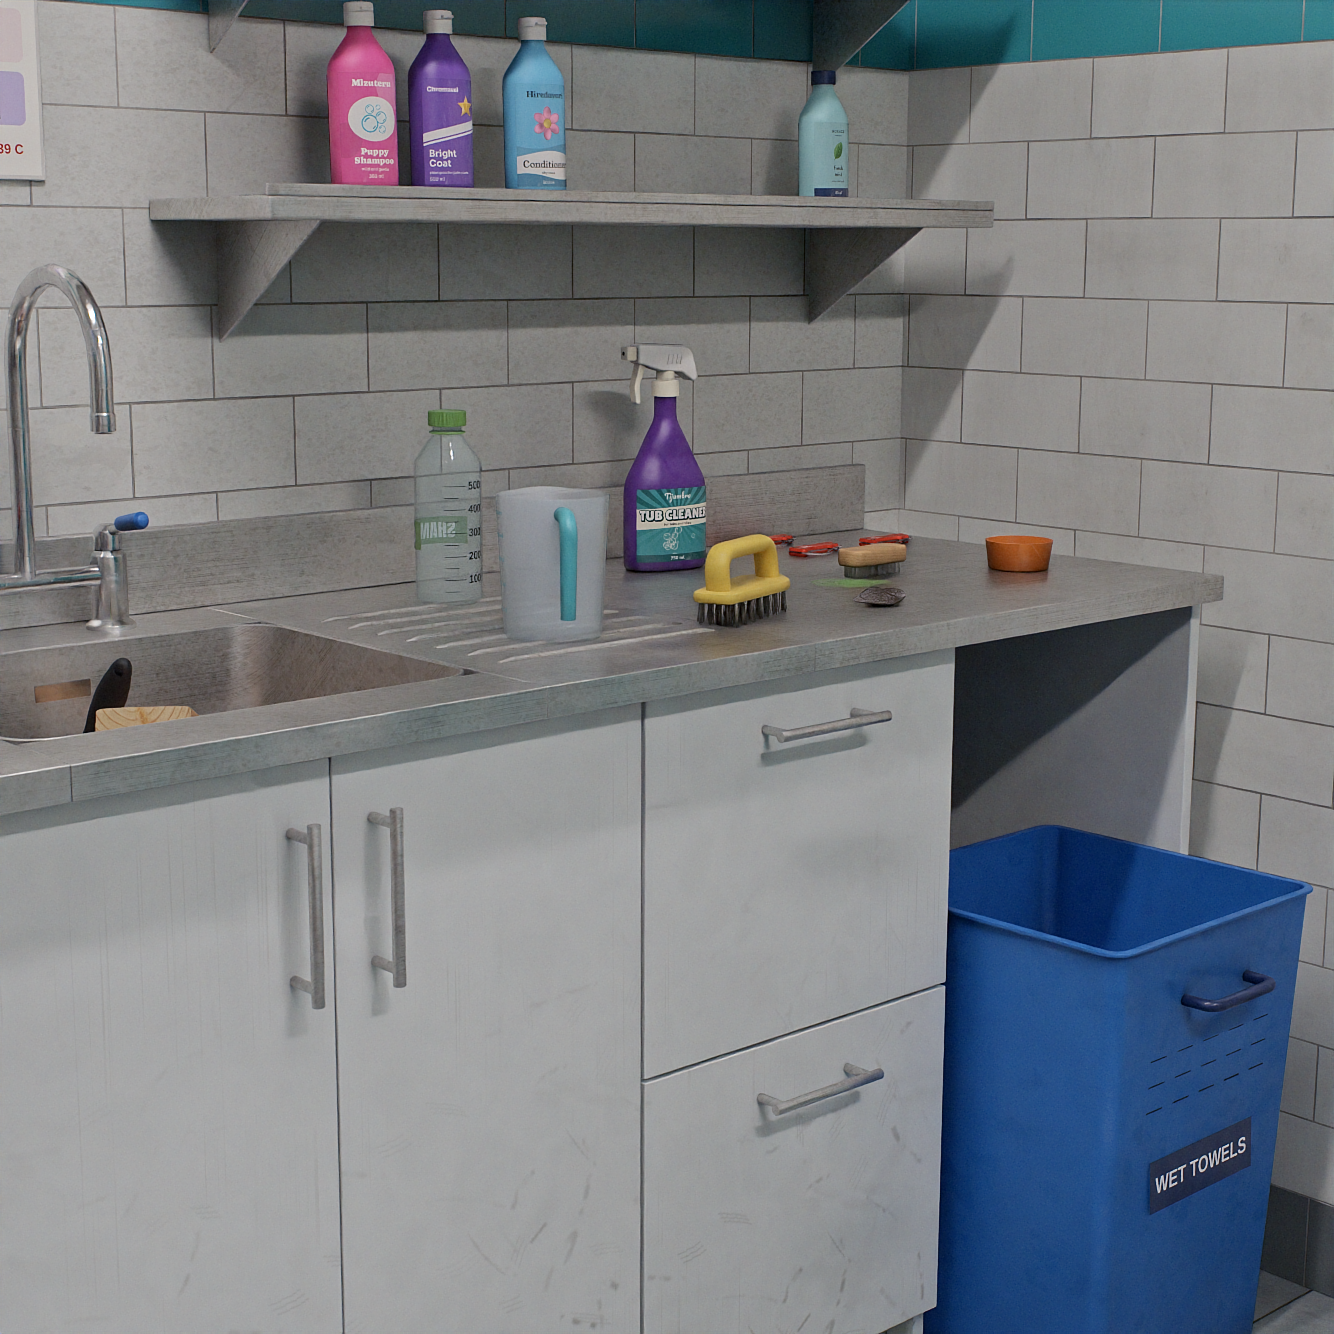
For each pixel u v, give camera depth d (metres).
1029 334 2.949
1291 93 2.621
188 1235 1.840
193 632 2.263
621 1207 2.174
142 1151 1.799
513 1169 2.072
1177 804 2.733
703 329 2.860
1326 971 2.730
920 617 2.355
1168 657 2.716
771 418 2.965
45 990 1.721
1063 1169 2.432
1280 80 2.630
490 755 1.985
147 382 2.341
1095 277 2.860
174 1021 1.803
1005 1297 2.528
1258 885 2.633
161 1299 1.831
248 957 1.842
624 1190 2.174
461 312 2.600
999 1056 2.473
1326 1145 2.760
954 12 2.977
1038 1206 2.468
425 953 1.967
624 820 2.105
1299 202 2.631
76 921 1.730
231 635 2.292
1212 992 2.469
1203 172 2.723
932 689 2.380
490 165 2.599
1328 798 2.699
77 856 1.723
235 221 2.336
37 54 2.204
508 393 2.663
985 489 3.037
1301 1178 2.793
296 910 1.868
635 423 2.805
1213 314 2.736
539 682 1.996
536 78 2.453
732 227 2.869
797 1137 2.334
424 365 2.576
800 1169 2.344
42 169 2.224
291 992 1.876
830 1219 2.388
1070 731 2.842
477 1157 2.040
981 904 2.768
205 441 2.397
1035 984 2.417
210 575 2.403
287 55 2.399
